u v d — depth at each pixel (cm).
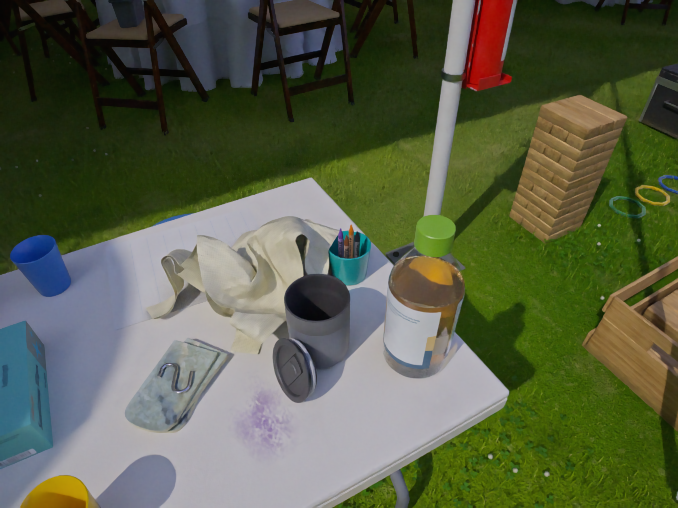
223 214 90.0
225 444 55.7
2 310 72.4
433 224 49.2
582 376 123.0
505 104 246.3
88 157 215.8
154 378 60.7
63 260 81.1
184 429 57.2
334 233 74.2
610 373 123.4
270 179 197.6
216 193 189.8
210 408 59.3
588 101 146.5
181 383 60.1
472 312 140.7
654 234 166.5
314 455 54.5
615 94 260.2
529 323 137.0
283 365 60.5
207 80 265.8
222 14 250.0
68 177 203.0
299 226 68.1
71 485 45.6
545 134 146.9
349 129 228.3
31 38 367.7
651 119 226.1
